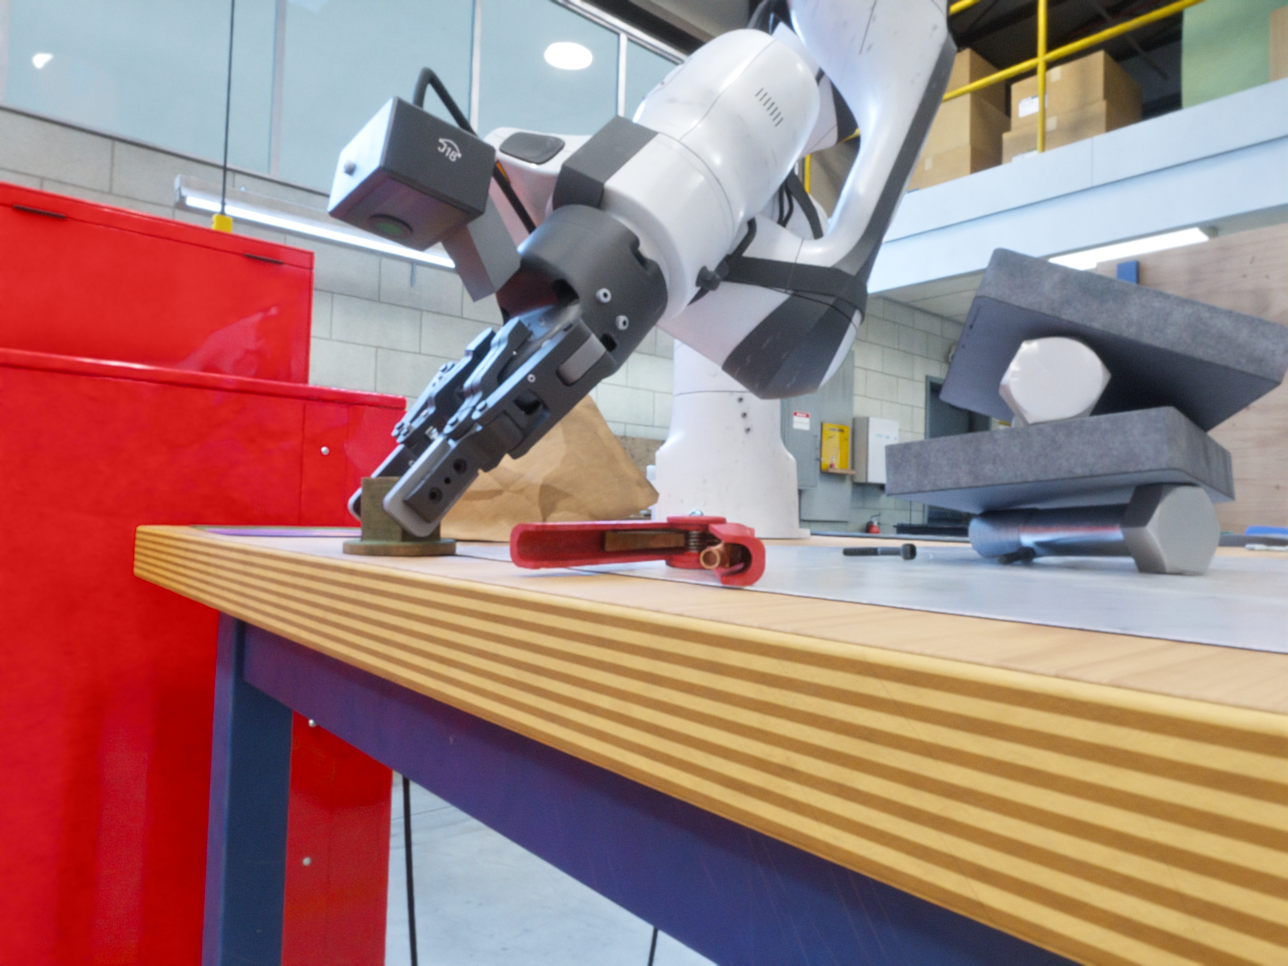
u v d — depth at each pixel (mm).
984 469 372
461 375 388
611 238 387
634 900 264
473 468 343
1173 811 102
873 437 5887
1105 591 249
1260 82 4080
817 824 142
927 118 517
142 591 678
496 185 439
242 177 3339
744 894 229
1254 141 3553
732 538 227
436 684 249
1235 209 3611
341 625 309
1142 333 349
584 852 285
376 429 806
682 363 830
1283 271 1610
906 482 396
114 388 667
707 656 164
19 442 627
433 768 371
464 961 1699
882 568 336
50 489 639
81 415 652
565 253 379
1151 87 7540
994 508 462
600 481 535
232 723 597
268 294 832
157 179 3145
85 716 653
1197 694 102
